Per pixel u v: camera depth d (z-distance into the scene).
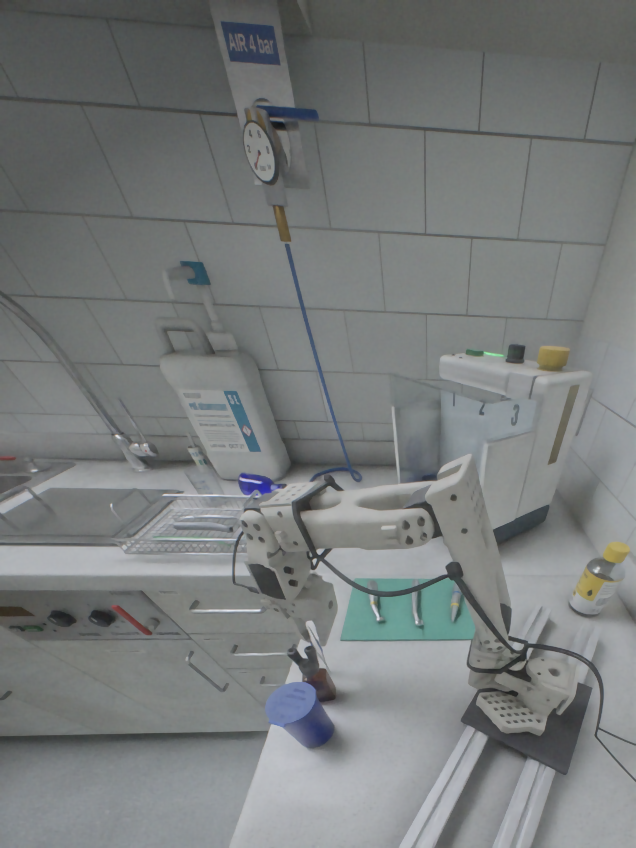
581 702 0.358
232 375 0.626
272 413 0.795
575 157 0.520
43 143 0.494
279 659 0.805
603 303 0.606
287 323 0.666
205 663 0.808
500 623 0.231
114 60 0.446
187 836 1.061
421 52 0.449
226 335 0.608
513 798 0.312
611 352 0.577
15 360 0.698
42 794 1.131
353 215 0.558
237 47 0.374
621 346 0.552
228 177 0.524
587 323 0.666
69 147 0.498
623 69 0.463
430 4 0.425
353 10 0.426
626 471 0.538
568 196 0.550
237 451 0.740
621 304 0.550
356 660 0.433
